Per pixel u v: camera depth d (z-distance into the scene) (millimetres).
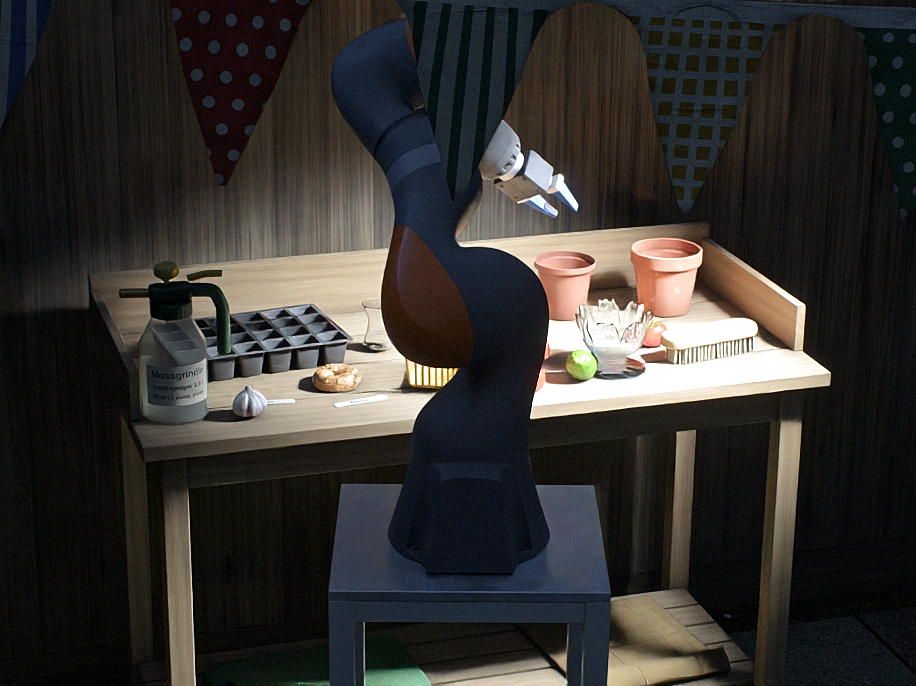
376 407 3680
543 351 3066
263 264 4058
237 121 1986
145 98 3998
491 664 4189
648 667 4105
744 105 4383
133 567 4114
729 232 4473
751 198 4469
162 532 3614
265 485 4336
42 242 4029
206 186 4090
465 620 3022
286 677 4074
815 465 4741
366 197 4196
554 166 4300
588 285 4117
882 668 4607
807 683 4542
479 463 3049
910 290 4666
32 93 3931
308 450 3645
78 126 3980
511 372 3041
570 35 4225
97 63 3947
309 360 3846
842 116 4471
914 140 2078
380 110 3151
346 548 3133
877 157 4530
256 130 4084
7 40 1933
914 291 4669
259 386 3769
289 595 4444
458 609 3016
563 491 3335
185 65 1961
